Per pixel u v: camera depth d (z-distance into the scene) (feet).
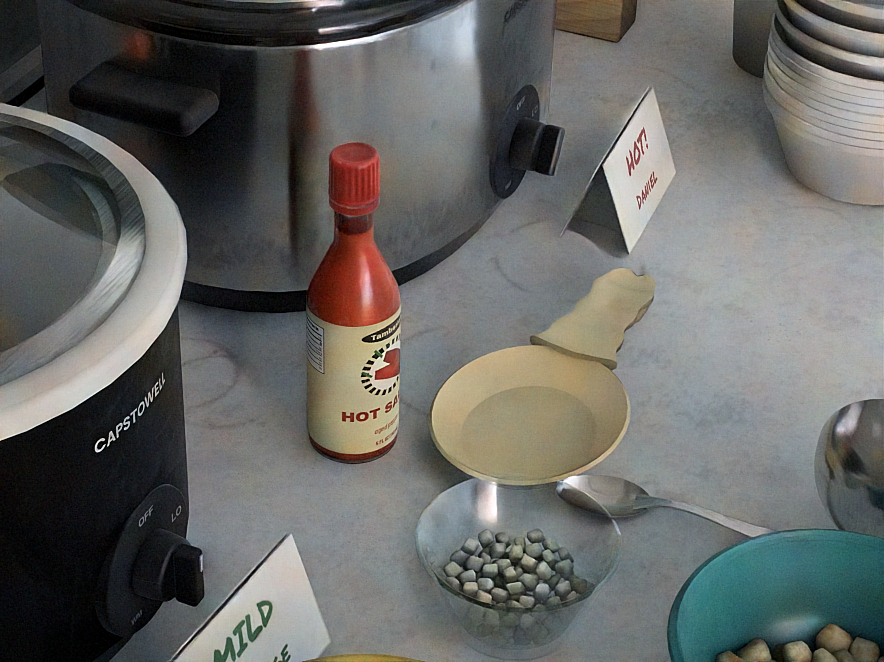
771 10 4.401
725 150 4.267
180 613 3.103
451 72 3.528
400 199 3.588
